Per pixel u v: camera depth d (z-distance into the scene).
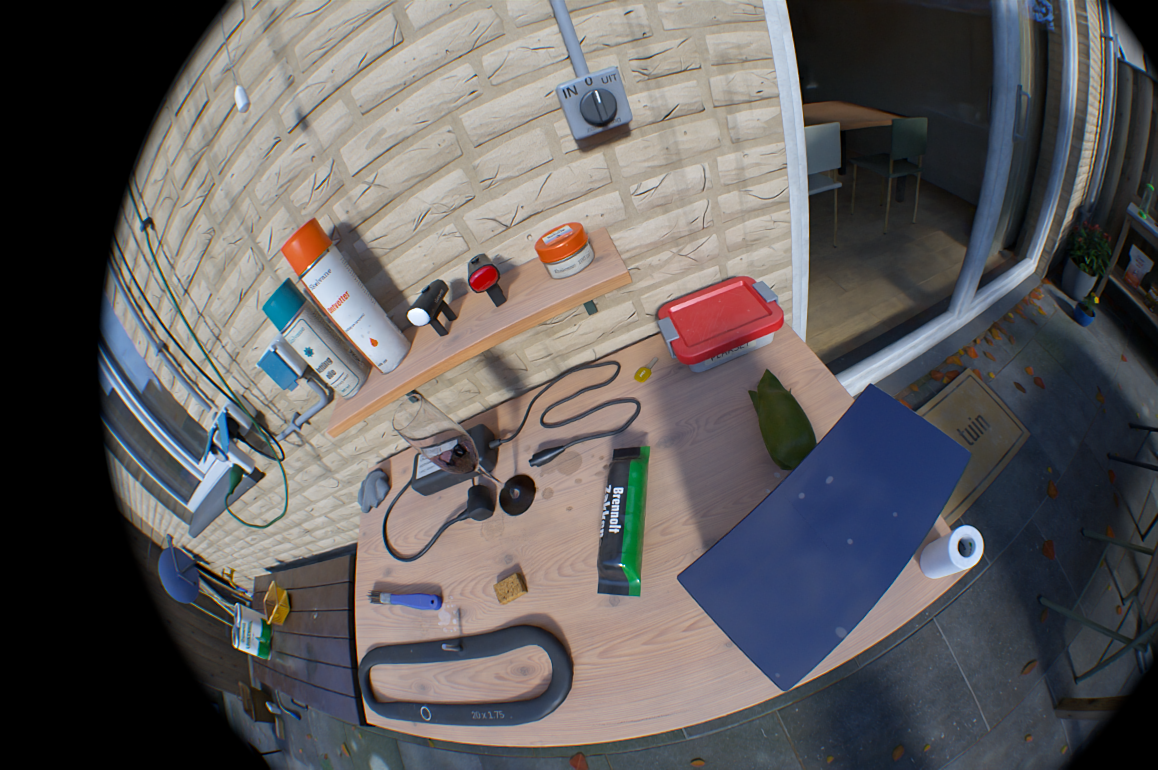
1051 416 0.932
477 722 0.229
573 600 0.346
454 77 0.264
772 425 0.372
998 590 0.652
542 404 0.570
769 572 0.149
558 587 0.359
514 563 0.390
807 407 0.448
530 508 0.443
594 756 0.634
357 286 0.315
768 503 0.174
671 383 0.534
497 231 0.421
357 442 0.547
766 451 0.423
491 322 0.379
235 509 0.463
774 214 0.553
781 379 0.488
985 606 0.642
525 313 0.370
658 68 0.342
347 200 0.294
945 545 0.228
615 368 0.584
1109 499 0.549
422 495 0.495
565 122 0.358
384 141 0.275
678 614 0.315
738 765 0.557
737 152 0.458
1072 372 0.985
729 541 0.165
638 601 0.333
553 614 0.336
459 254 0.420
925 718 0.471
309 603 0.570
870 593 0.126
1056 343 1.121
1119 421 0.688
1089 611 0.345
